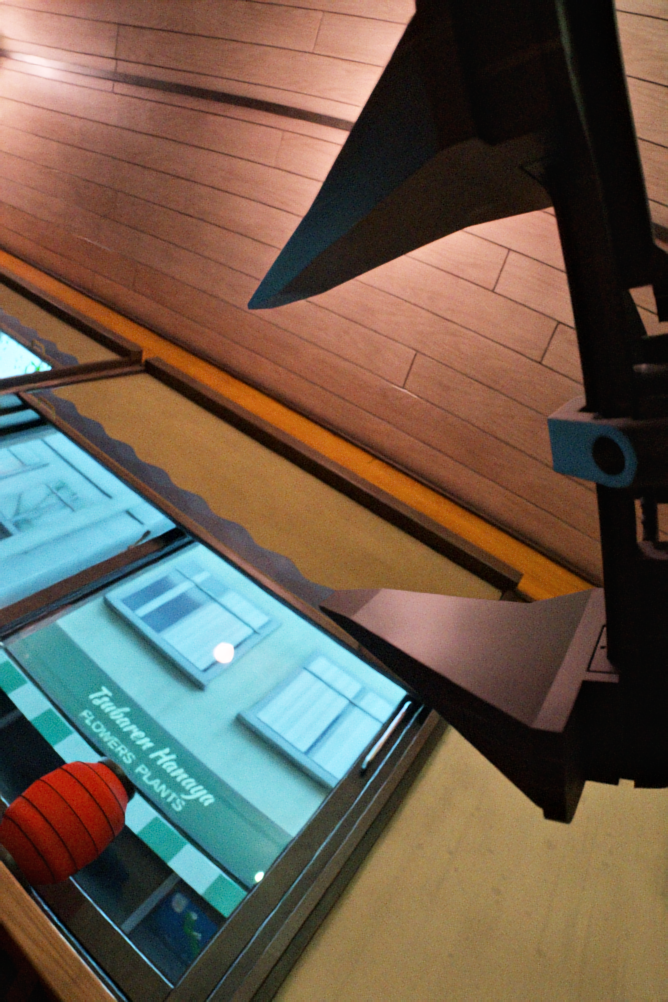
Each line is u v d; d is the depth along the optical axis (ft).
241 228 6.319
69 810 1.680
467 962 2.065
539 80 0.221
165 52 6.064
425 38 0.225
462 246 5.090
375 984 1.904
